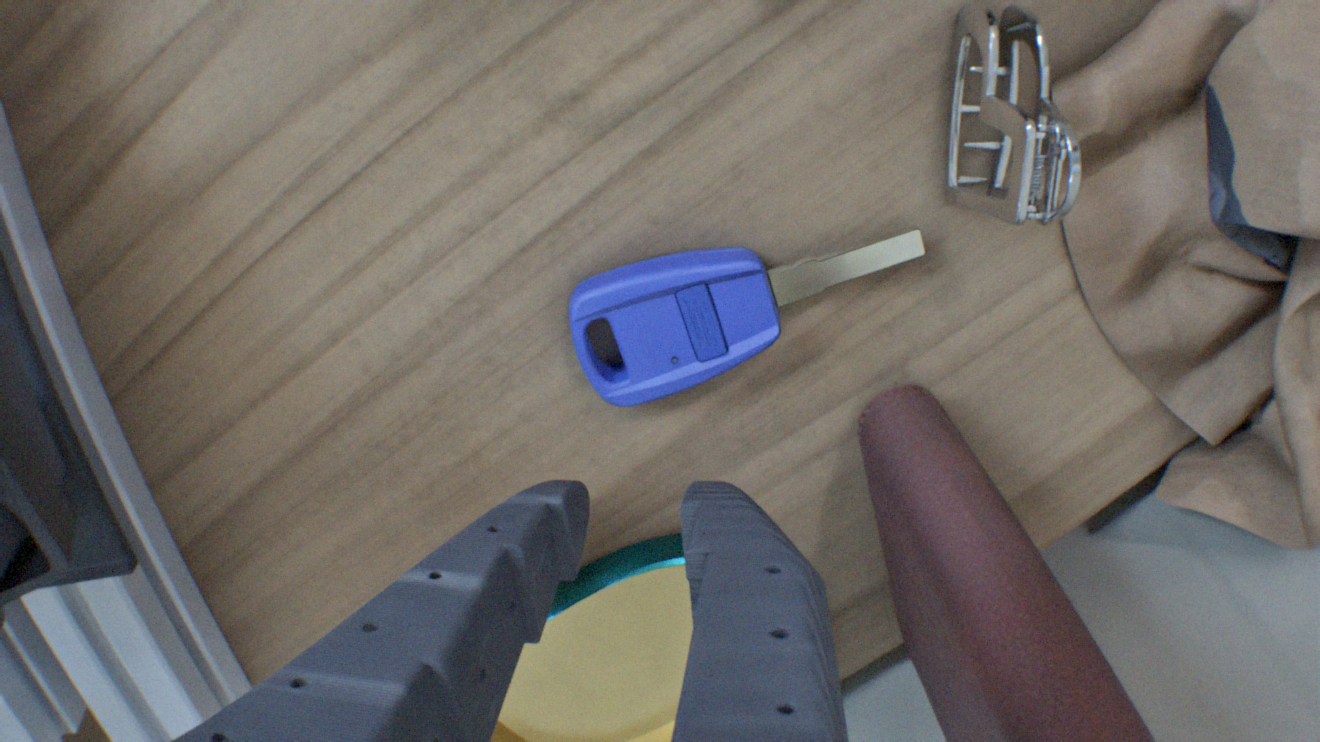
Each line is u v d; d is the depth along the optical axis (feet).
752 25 0.800
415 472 0.952
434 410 0.925
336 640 0.304
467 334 0.895
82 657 0.859
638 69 0.808
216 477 0.934
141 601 0.856
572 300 0.860
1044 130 0.720
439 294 0.876
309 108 0.793
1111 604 1.055
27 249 0.770
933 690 0.903
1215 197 0.792
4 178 0.741
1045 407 0.989
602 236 0.868
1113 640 1.017
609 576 0.967
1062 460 1.021
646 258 0.881
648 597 1.030
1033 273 0.922
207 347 0.875
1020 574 0.676
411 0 0.764
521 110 0.813
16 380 0.587
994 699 0.622
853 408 0.966
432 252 0.859
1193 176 0.849
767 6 0.793
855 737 1.157
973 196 0.806
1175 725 0.884
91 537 0.777
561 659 1.057
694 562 0.342
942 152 0.862
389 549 0.988
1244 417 0.983
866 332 0.932
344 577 0.998
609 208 0.858
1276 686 0.830
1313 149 0.673
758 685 0.274
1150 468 1.041
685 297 0.854
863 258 0.870
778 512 1.010
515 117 0.816
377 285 0.867
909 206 0.881
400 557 0.993
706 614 0.306
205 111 0.782
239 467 0.932
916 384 0.962
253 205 0.823
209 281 0.848
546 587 0.378
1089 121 0.820
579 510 0.399
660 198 0.858
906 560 0.851
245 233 0.833
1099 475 1.036
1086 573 1.113
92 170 0.789
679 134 0.835
